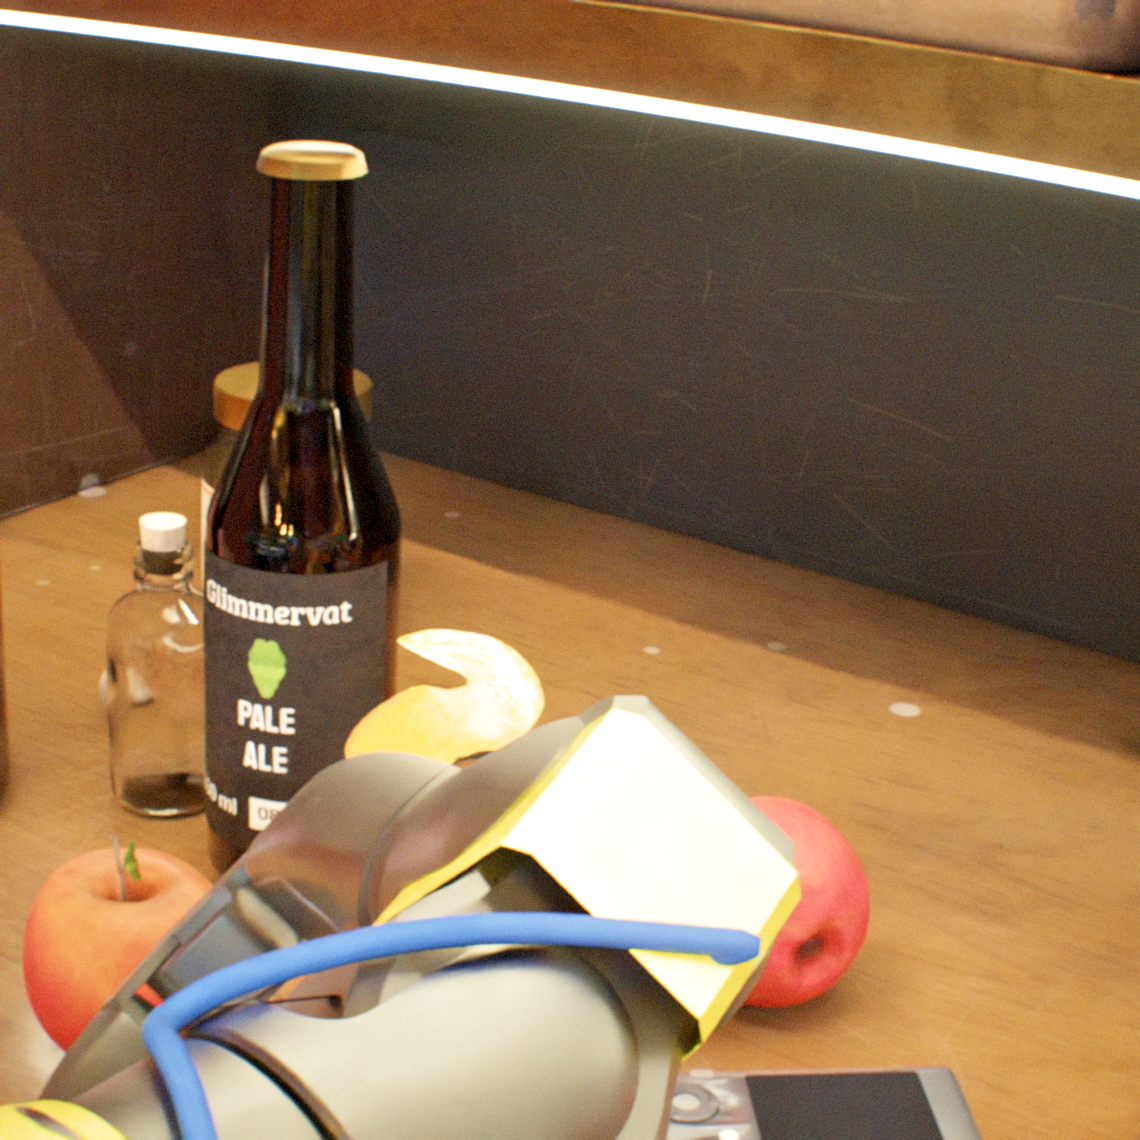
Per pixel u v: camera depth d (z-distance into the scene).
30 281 0.933
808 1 0.618
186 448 1.054
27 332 0.940
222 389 0.809
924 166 0.873
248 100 1.027
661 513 0.996
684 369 0.968
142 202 0.982
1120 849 0.719
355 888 0.399
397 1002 0.297
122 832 0.687
